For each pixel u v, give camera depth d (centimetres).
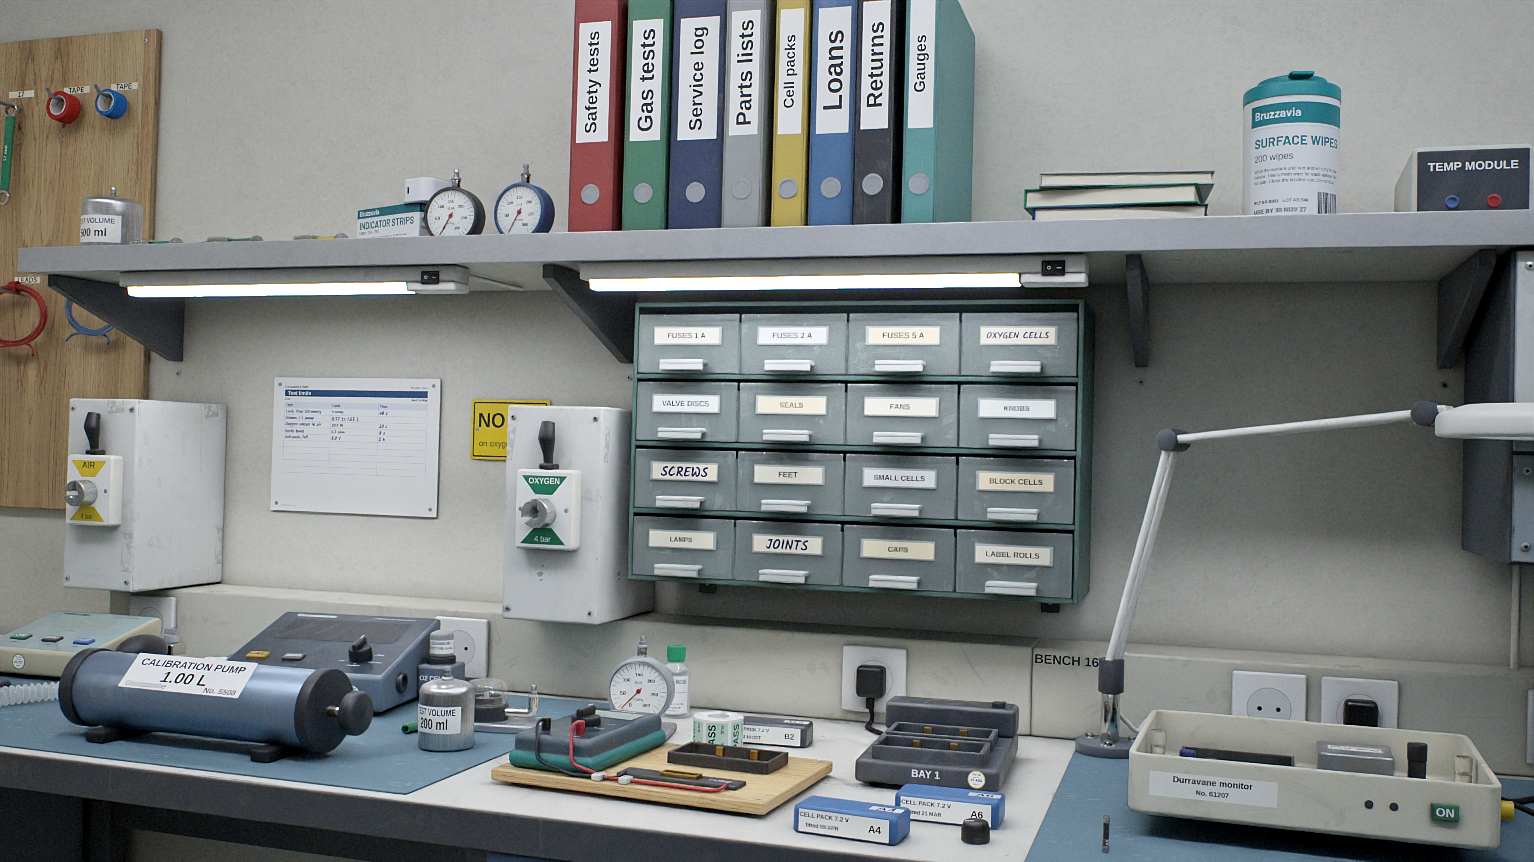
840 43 162.4
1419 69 169.5
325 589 214.7
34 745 150.0
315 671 147.7
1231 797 122.2
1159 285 178.2
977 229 154.9
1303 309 172.9
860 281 161.4
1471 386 160.4
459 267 178.0
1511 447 140.0
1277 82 154.6
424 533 209.7
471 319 208.2
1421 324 168.7
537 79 205.9
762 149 163.8
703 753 148.7
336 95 216.4
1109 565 179.2
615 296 192.8
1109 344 179.9
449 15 210.7
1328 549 171.3
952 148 168.7
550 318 204.2
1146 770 124.8
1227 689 164.4
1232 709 163.4
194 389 223.1
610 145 169.7
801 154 163.0
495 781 141.2
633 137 169.4
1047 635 181.4
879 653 176.3
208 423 216.5
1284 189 153.9
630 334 198.0
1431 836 116.5
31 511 232.7
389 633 184.4
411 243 176.8
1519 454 139.8
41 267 194.9
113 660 154.8
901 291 188.4
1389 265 156.4
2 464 232.8
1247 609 174.0
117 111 223.5
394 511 210.7
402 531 210.8
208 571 217.1
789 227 161.6
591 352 202.1
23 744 150.4
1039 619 181.7
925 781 140.9
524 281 193.8
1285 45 174.3
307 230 217.4
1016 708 157.2
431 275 177.9
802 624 188.4
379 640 182.2
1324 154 153.8
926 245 156.6
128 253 190.3
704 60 167.5
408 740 158.7
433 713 153.0
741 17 165.0
